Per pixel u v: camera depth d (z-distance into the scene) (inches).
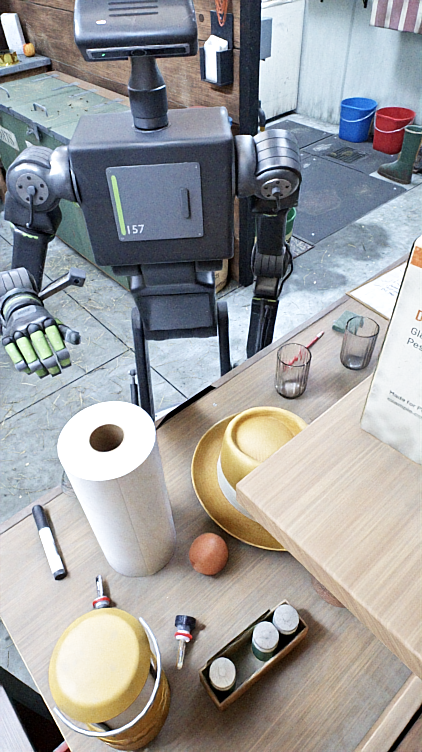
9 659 57.10
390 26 133.09
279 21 156.30
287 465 11.00
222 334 56.21
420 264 8.12
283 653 24.77
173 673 25.27
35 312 27.06
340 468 10.88
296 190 35.68
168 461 34.55
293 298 103.49
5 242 125.07
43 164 33.04
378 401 10.63
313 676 24.90
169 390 86.28
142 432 22.68
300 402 37.89
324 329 43.83
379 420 10.94
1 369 91.90
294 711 23.89
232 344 94.10
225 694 23.65
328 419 11.88
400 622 8.60
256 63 76.71
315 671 25.05
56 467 75.81
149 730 22.05
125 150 31.74
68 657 18.50
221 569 27.85
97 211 34.71
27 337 25.71
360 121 154.82
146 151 31.83
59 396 86.39
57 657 18.60
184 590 28.21
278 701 24.21
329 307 45.98
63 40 113.22
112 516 23.34
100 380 88.75
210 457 34.45
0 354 94.89
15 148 112.18
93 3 26.68
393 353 9.59
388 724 20.51
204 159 32.36
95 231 35.83
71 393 86.70
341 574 9.24
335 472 10.82
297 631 26.28
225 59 76.85
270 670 25.17
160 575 28.88
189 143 31.61
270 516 10.16
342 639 26.04
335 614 26.94
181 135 31.97
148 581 28.66
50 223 35.84
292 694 24.39
